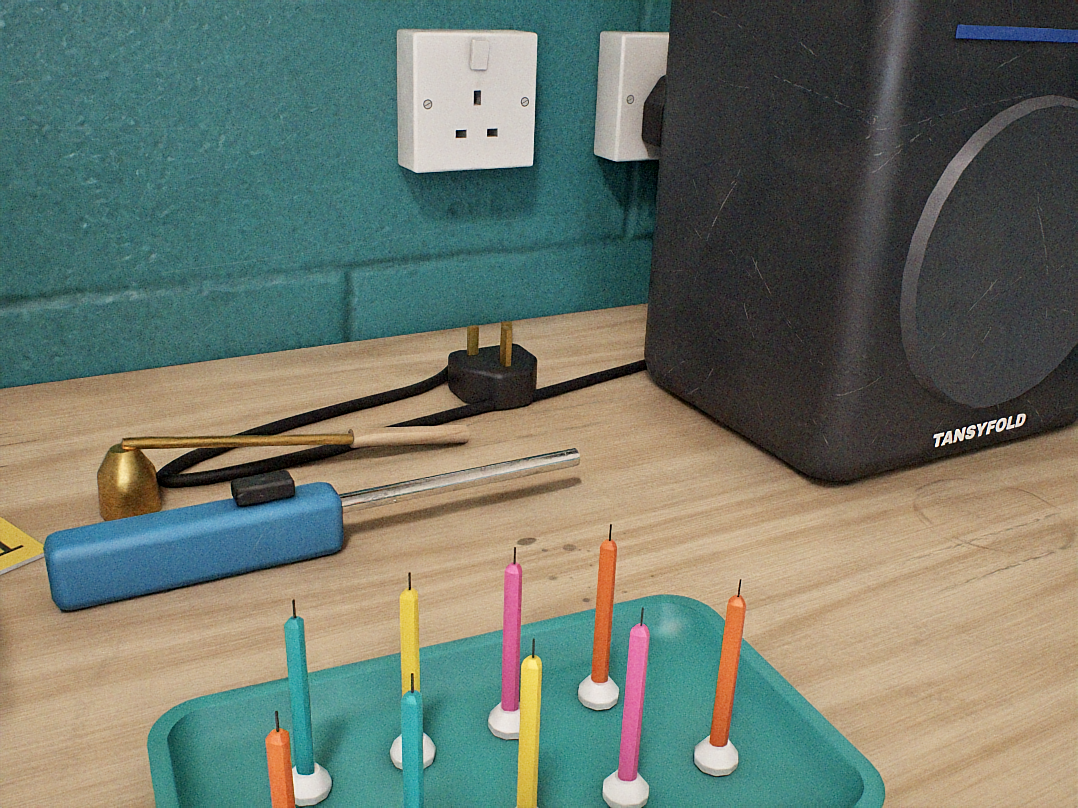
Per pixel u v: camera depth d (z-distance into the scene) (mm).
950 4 437
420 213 702
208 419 580
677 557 462
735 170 536
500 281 751
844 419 507
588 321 767
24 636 389
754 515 501
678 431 589
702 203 566
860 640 408
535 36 660
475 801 318
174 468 512
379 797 317
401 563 449
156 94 595
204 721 334
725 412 579
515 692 341
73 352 626
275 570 439
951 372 522
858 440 512
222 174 630
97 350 633
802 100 485
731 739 348
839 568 458
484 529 479
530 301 769
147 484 471
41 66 561
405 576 439
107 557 400
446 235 717
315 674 353
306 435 514
